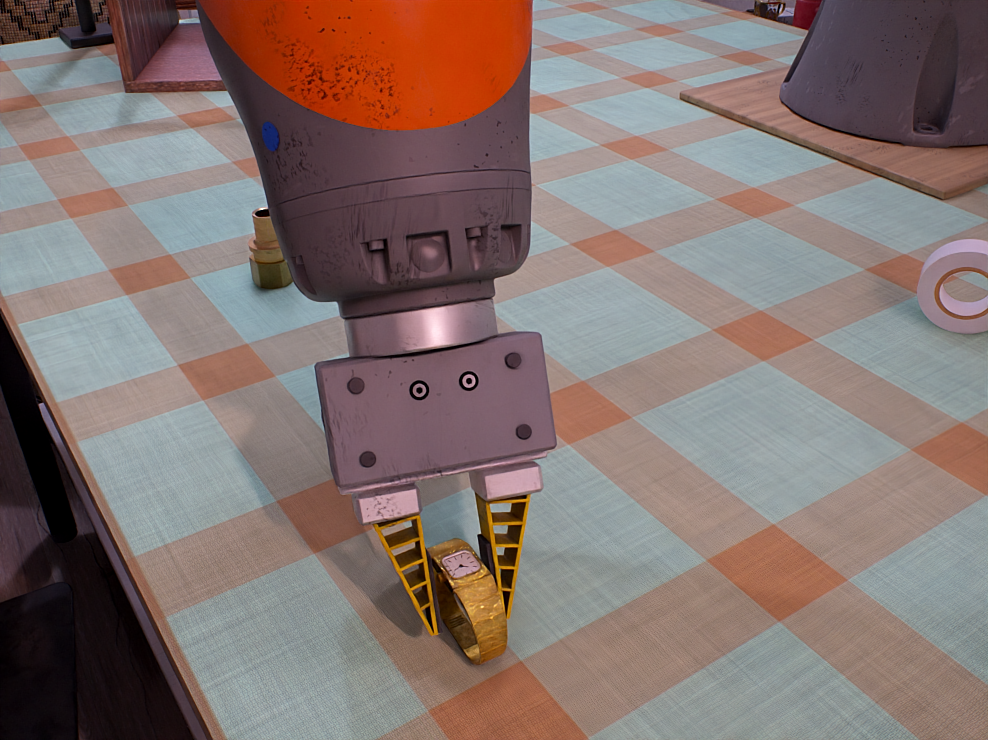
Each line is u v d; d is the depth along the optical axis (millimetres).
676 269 691
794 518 473
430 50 329
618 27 1248
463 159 341
